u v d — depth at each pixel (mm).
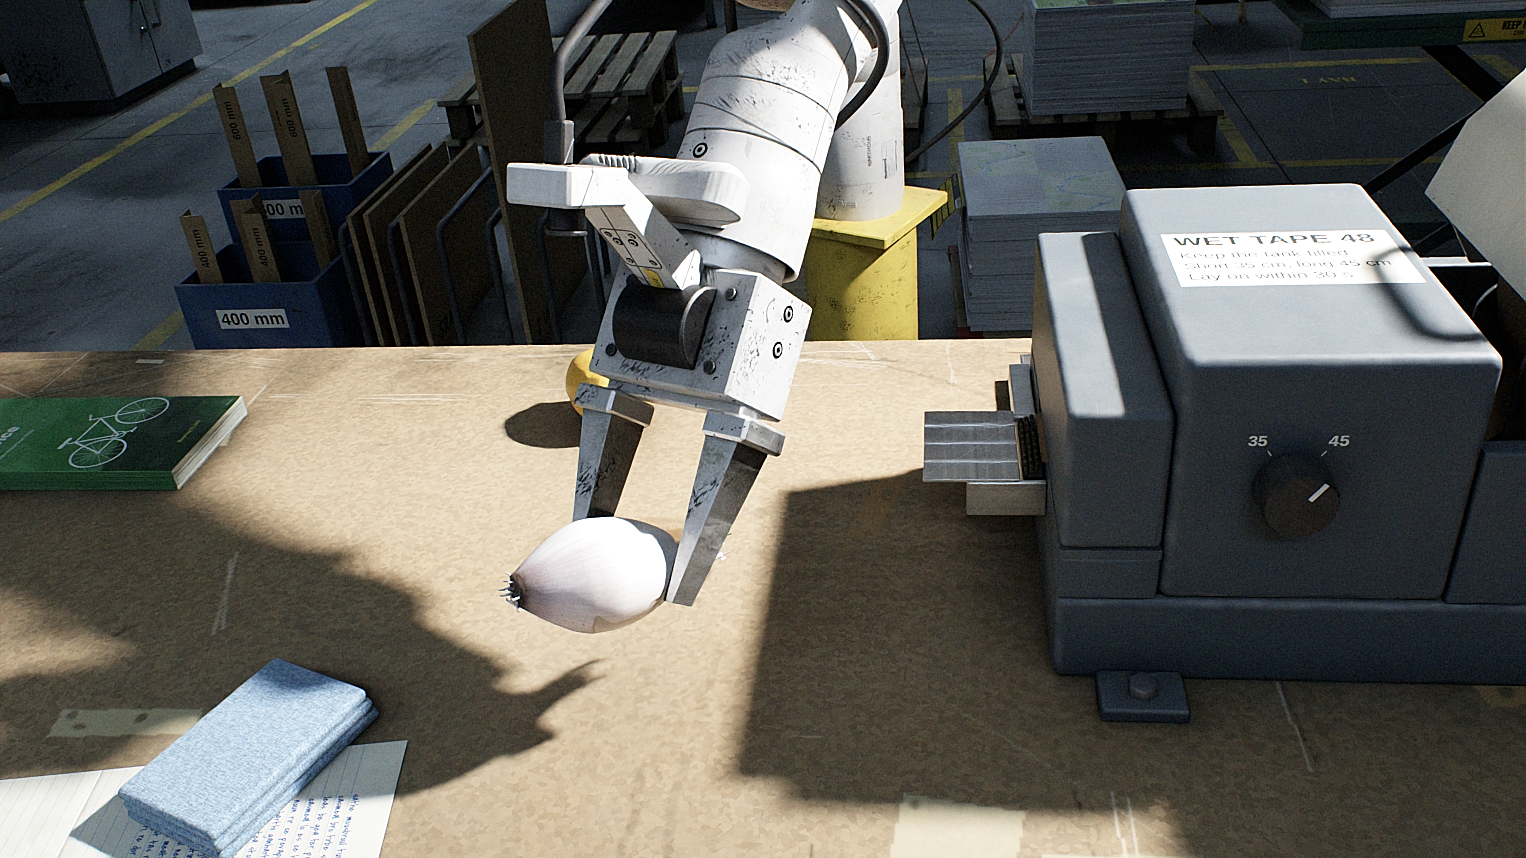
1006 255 2450
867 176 1218
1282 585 549
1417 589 541
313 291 2596
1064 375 547
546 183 485
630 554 548
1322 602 553
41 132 4938
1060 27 3547
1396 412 498
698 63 5039
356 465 816
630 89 3754
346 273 2590
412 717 605
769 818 534
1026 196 2483
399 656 646
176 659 657
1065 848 508
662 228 538
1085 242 668
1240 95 4141
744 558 696
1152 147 3768
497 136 2416
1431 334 501
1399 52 4432
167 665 654
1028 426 657
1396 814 509
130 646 670
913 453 776
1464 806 510
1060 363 557
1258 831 508
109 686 643
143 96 5309
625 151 3902
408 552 726
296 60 5657
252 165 2804
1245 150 3683
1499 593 537
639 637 644
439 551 724
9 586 727
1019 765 549
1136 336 571
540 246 2500
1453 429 499
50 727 619
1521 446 505
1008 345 889
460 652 645
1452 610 545
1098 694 574
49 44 4972
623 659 630
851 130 1194
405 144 4394
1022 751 556
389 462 816
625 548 548
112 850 545
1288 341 505
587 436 600
